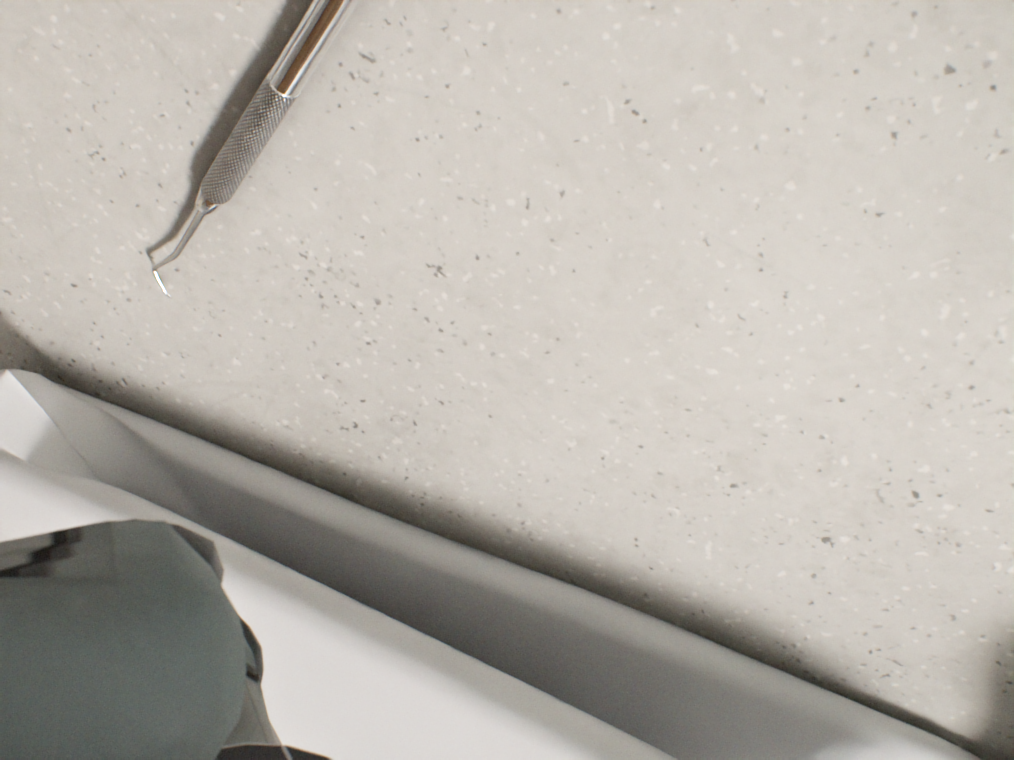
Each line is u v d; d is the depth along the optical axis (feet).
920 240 0.704
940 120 0.656
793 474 0.850
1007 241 0.688
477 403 0.909
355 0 0.707
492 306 0.843
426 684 0.921
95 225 0.923
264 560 0.963
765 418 0.826
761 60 0.667
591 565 0.985
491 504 0.978
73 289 0.978
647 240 0.765
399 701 0.941
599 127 0.725
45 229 0.944
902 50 0.639
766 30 0.655
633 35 0.682
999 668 0.905
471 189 0.785
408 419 0.946
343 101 0.775
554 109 0.728
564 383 0.867
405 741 0.967
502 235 0.801
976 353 0.740
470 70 0.730
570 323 0.829
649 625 0.978
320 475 1.027
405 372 0.914
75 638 0.174
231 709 0.190
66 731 0.172
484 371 0.886
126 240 0.922
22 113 0.874
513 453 0.931
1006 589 0.853
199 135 0.833
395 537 1.005
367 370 0.926
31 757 0.171
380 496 1.019
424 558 1.001
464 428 0.931
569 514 0.954
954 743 0.975
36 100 0.862
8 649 0.170
